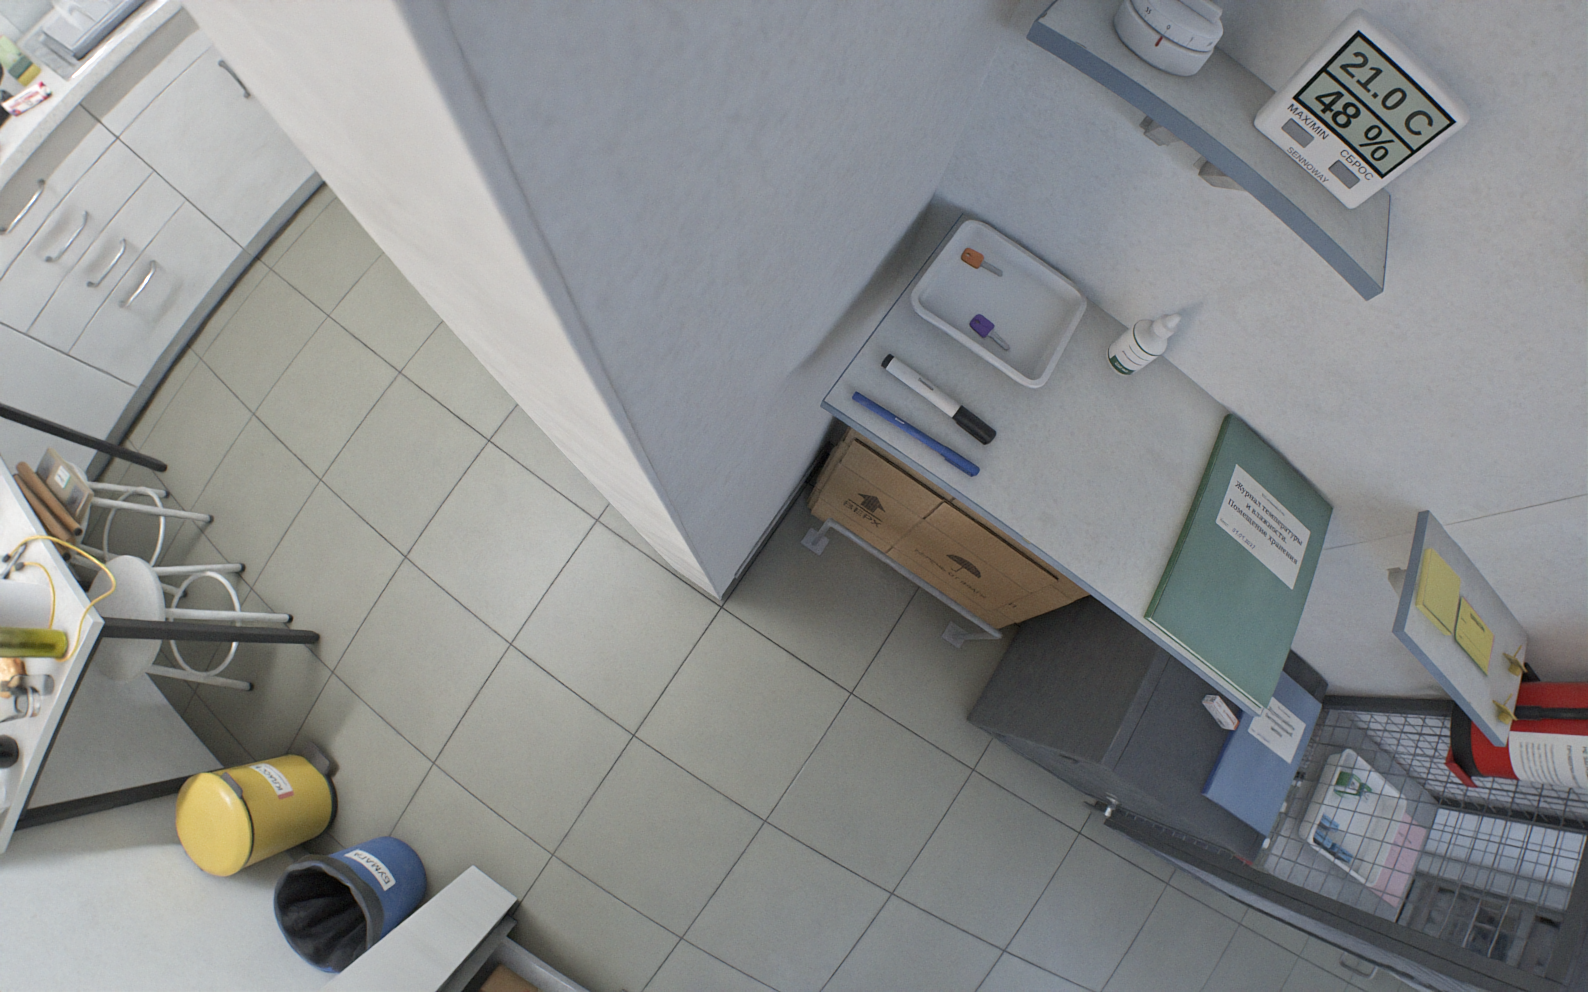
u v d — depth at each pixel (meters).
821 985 1.365
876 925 1.410
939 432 0.592
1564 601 0.436
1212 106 0.303
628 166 0.158
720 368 0.371
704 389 0.369
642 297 0.222
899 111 0.337
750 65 0.172
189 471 1.417
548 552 1.505
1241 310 0.515
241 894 0.980
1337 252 0.297
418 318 1.582
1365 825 0.949
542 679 1.445
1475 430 0.405
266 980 0.840
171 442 1.424
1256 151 0.300
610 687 1.461
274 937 0.952
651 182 0.174
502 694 1.427
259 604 1.382
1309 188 0.301
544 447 1.552
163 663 1.305
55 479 0.934
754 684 1.498
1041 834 1.493
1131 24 0.289
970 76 0.424
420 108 0.094
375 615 1.422
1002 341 0.612
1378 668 0.821
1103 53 0.299
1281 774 0.912
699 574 1.006
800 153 0.258
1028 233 0.616
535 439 1.554
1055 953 1.431
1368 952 0.829
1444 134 0.218
